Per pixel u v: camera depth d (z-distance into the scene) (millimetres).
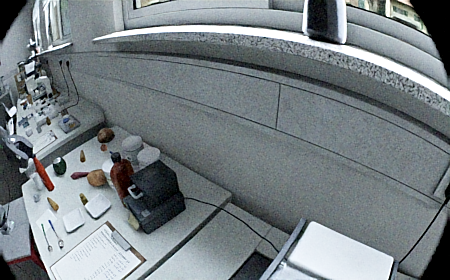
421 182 295
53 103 1676
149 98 889
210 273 545
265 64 489
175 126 860
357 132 373
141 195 605
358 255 246
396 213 405
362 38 338
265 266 553
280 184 647
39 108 1558
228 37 379
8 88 3522
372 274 213
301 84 411
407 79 205
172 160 955
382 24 304
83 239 611
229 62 518
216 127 710
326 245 273
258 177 695
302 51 305
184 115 788
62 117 1306
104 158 980
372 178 429
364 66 248
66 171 903
